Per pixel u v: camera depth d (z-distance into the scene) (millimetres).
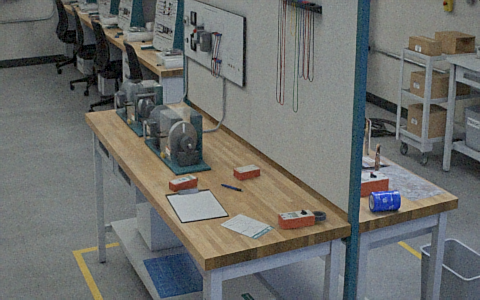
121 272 4548
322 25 3074
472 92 6808
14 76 9613
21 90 8891
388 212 3101
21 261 4634
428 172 6403
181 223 2952
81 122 7624
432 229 3337
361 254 3084
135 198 3646
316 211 3021
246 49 3810
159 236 4296
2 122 7576
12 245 4847
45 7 10210
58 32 9720
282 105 3489
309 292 3878
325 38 3062
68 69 10046
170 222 3010
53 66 10224
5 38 10025
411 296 4335
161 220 4277
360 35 2792
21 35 10129
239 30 3814
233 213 3060
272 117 3601
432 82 6419
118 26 8161
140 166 3575
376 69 8472
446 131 6353
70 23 10272
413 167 6519
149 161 3647
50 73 9800
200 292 3854
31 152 6678
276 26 3469
